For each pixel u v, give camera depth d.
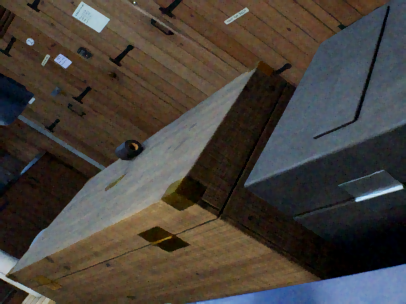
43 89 3.268
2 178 5.221
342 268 0.844
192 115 1.163
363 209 0.606
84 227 1.023
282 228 0.809
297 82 2.501
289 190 0.626
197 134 0.935
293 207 0.656
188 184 0.737
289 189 0.625
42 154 5.002
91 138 3.561
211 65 2.601
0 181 4.758
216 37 2.435
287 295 0.345
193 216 0.753
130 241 0.890
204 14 2.342
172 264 0.914
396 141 0.492
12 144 5.204
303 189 0.614
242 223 0.761
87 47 2.795
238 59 2.506
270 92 1.032
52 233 1.309
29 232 4.510
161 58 2.678
